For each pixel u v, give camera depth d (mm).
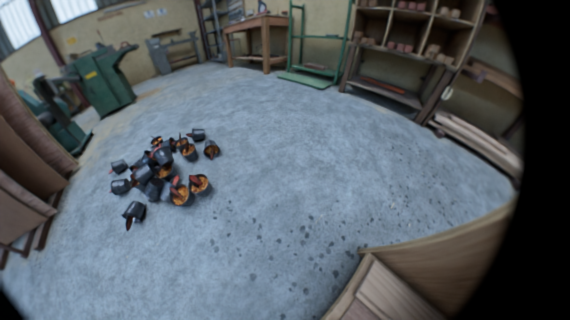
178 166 636
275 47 2038
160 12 2733
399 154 466
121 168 613
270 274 264
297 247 310
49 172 404
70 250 255
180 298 217
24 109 300
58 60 1601
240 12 2081
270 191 480
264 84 1440
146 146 804
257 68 2178
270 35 1973
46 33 1162
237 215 422
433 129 511
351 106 885
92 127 1312
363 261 197
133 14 2358
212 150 635
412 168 386
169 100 1468
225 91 1402
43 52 1309
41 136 417
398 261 132
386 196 346
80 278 187
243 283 252
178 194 422
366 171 454
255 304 205
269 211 419
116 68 1543
